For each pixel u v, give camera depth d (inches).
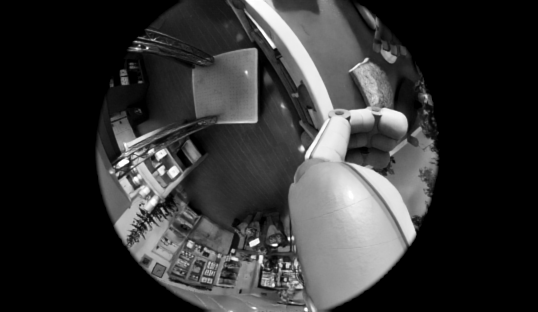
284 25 4.16
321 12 2.86
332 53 4.73
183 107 36.91
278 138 39.21
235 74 23.98
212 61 21.61
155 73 27.58
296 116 34.55
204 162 50.30
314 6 2.62
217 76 24.39
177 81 30.91
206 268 54.54
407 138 5.46
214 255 76.15
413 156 7.43
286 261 37.67
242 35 22.14
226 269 73.15
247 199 60.03
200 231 73.76
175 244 48.26
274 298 48.03
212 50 24.99
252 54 20.89
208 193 64.67
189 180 61.83
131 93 21.43
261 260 41.50
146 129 46.71
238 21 18.79
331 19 3.05
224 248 82.84
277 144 40.41
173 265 30.73
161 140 14.84
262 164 45.70
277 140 39.64
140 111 33.42
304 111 23.12
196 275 39.83
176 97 34.68
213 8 13.72
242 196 59.18
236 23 19.27
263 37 14.55
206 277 44.35
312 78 6.02
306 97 9.84
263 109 34.83
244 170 48.70
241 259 52.92
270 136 39.23
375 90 4.65
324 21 3.34
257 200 59.14
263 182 50.90
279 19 3.89
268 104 33.83
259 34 15.32
